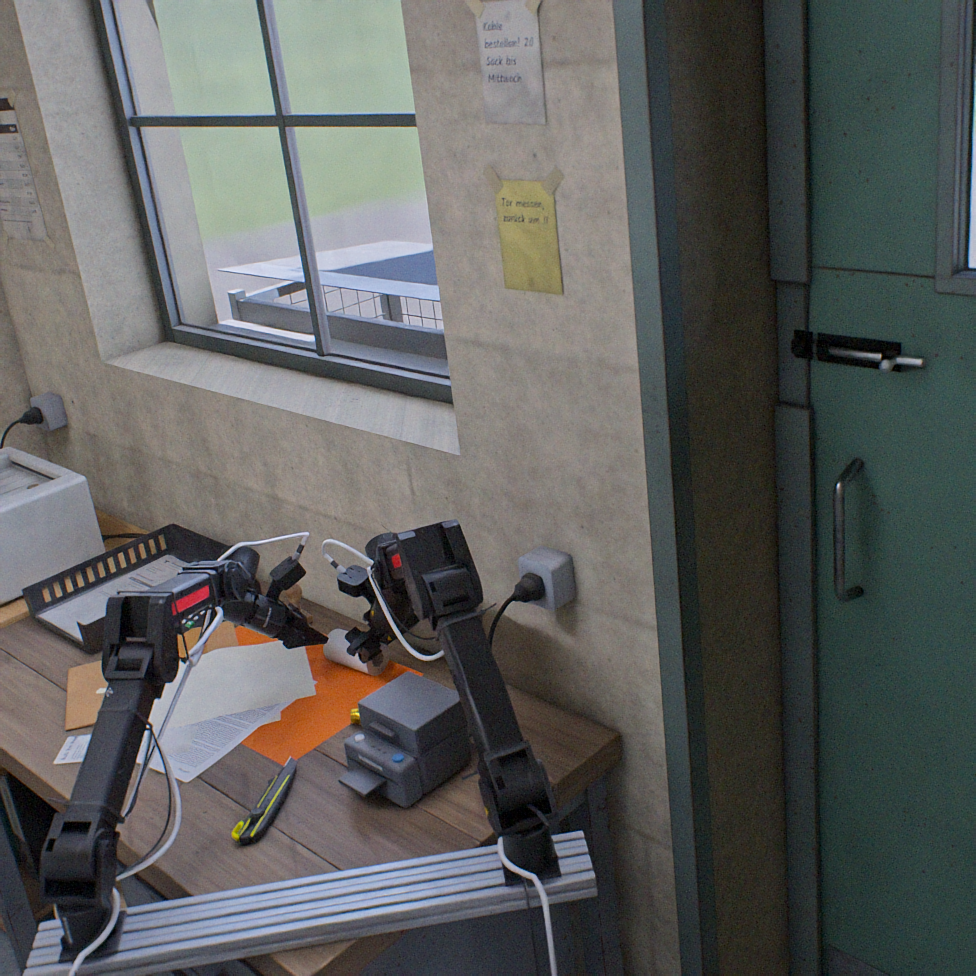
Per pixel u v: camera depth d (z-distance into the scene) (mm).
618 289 1515
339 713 1927
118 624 1607
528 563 1744
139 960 1438
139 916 1499
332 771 1787
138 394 2515
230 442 2319
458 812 1667
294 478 2202
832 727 1854
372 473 2025
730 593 1723
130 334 2618
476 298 1701
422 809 1685
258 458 2266
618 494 1639
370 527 2085
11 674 2161
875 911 1923
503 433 1760
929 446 1575
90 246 2515
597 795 1821
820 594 1782
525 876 1464
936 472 1581
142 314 2630
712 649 1715
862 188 1516
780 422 1708
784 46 1508
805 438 1688
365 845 1624
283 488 2241
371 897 1485
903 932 1897
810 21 1488
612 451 1619
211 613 1794
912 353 1546
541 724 1840
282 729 1903
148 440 2555
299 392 2229
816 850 1949
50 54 2382
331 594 2252
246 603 1896
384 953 1540
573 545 1738
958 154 1431
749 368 1650
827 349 1608
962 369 1507
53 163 2426
